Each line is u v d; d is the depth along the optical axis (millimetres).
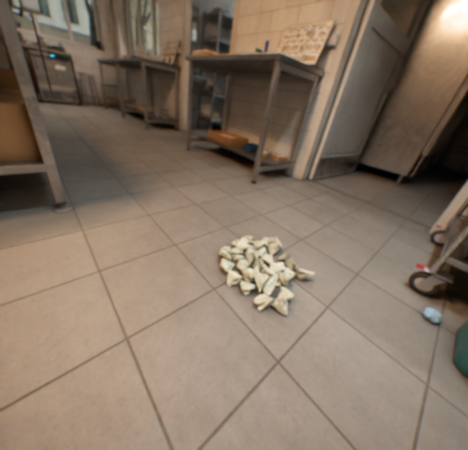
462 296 915
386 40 1768
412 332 714
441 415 516
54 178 950
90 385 468
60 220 964
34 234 860
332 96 1723
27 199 1074
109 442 399
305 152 1949
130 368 507
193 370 522
